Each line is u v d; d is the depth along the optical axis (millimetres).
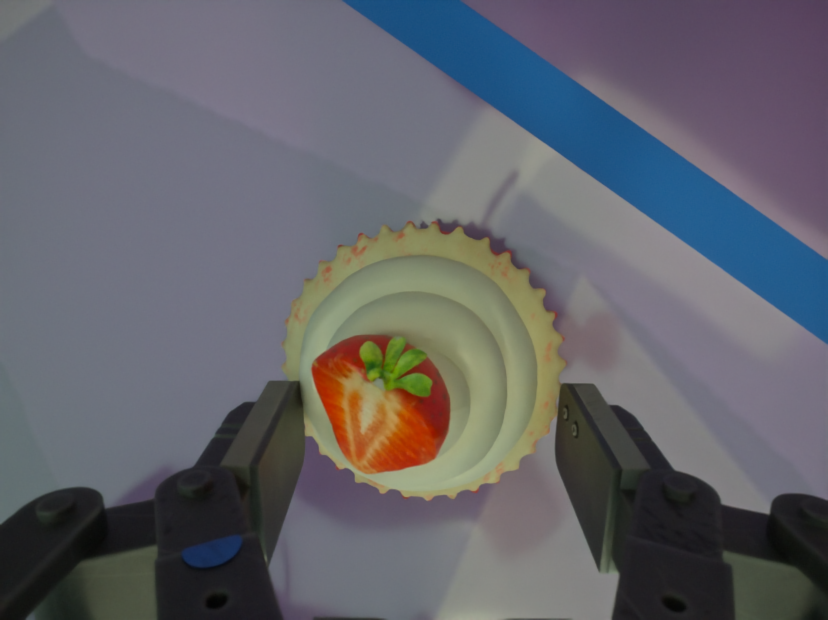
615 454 101
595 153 161
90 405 194
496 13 159
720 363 165
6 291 192
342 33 165
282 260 178
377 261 132
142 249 183
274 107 171
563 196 164
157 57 173
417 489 137
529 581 183
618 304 166
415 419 97
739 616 85
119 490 198
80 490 88
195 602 61
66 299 189
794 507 85
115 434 195
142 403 191
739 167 157
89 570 81
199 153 176
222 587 63
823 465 166
